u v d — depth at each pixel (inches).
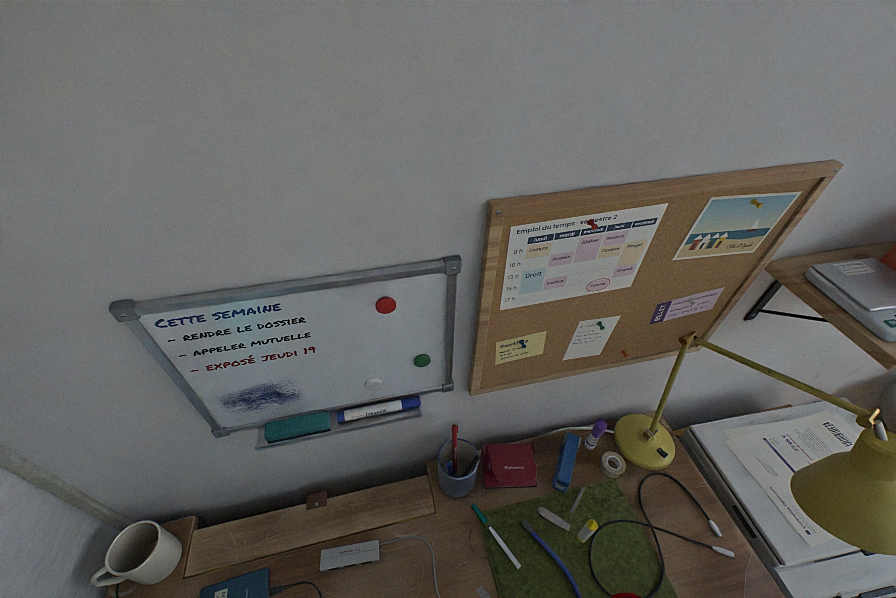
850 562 31.05
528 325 24.68
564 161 17.71
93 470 25.51
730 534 30.95
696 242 22.80
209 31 11.86
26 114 12.26
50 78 11.81
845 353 41.20
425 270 19.52
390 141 15.30
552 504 31.98
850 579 30.28
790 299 30.93
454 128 15.53
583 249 21.08
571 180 18.50
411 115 14.81
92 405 21.48
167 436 24.86
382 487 32.78
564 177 18.30
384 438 31.52
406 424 30.79
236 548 29.68
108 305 17.47
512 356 26.63
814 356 39.93
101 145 13.25
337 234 17.61
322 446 30.14
